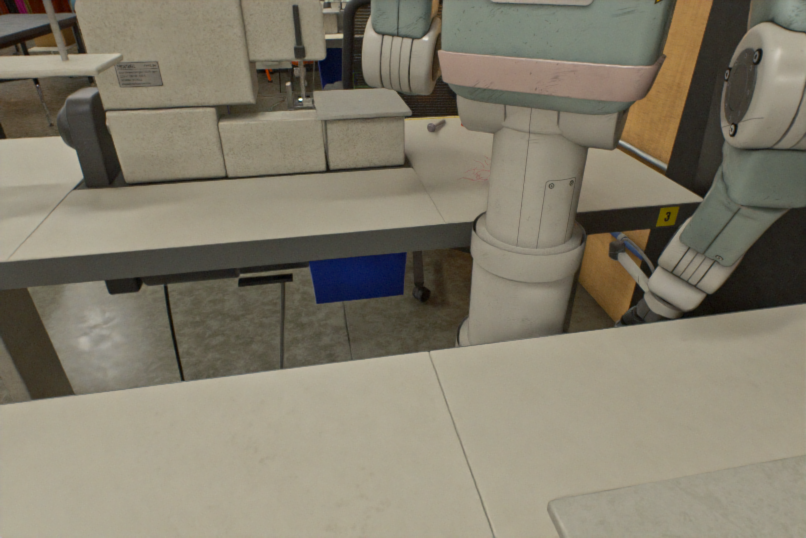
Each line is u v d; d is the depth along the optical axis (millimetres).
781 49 314
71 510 338
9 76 540
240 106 927
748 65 339
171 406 416
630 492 241
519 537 321
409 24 529
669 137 1411
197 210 737
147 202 762
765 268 706
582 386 434
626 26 370
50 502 343
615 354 469
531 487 352
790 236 657
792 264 662
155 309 1834
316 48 778
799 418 404
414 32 533
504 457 373
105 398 423
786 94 315
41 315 1804
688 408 413
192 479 358
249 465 367
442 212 730
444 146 984
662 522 229
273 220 709
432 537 322
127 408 414
